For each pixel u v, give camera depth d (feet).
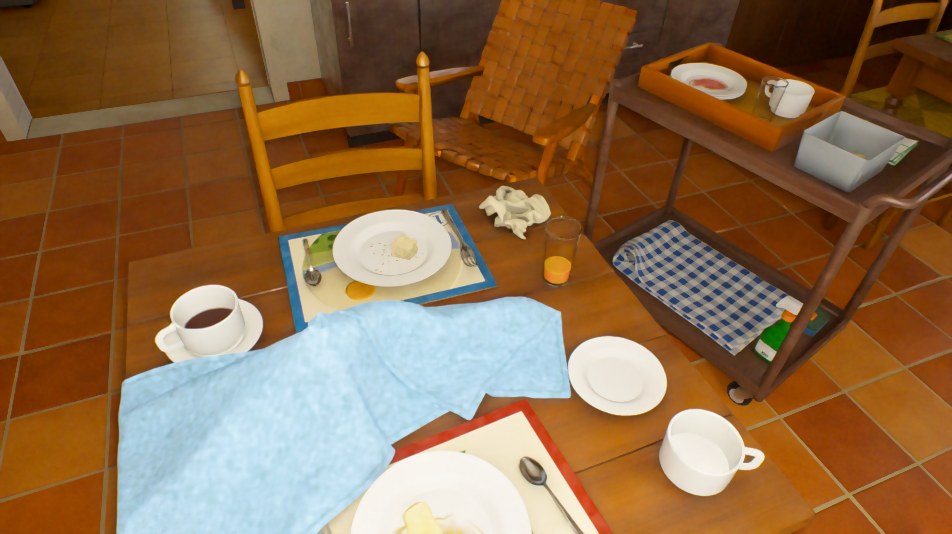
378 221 3.722
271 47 9.533
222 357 2.891
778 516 2.476
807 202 8.406
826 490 5.223
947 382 6.135
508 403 2.846
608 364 3.016
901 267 7.439
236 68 11.014
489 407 2.827
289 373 2.487
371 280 3.325
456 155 6.615
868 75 11.590
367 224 3.696
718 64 5.829
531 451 2.645
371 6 7.699
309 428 2.533
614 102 5.453
